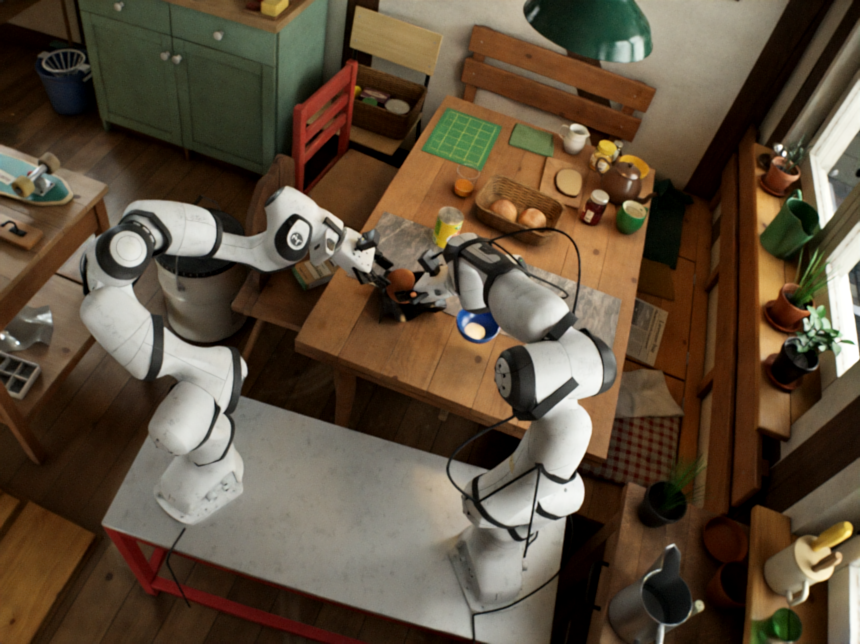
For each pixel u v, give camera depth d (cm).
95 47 277.0
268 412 172.4
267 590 201.4
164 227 128.6
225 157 302.1
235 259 152.8
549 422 111.7
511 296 121.8
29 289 176.7
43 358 208.3
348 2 277.7
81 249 269.7
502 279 127.4
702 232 276.3
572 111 277.8
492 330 175.0
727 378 193.4
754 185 216.2
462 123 242.3
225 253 150.0
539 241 205.6
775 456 155.6
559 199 223.7
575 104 274.9
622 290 203.7
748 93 250.3
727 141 268.1
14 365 203.9
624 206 219.6
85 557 195.6
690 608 124.2
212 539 149.5
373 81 287.1
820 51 215.8
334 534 155.7
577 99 273.0
